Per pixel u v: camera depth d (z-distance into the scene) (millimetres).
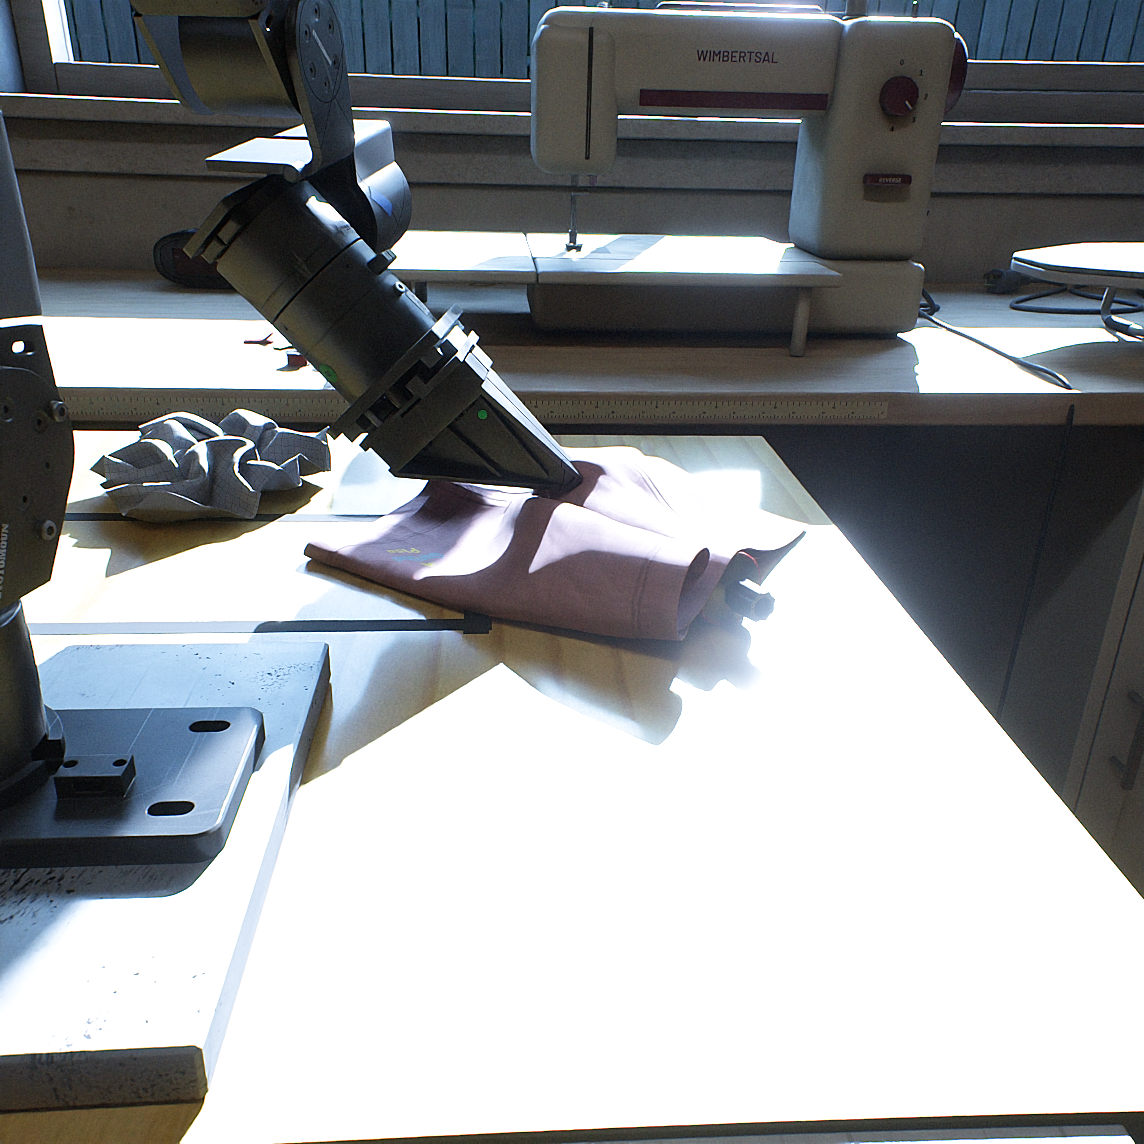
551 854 353
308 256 489
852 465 1587
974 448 1304
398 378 487
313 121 460
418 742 413
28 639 334
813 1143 261
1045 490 1141
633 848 357
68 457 326
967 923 329
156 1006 268
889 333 1076
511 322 1117
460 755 405
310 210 492
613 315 1037
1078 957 317
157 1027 262
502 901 332
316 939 315
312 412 843
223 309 1136
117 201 1356
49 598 522
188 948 286
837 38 981
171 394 829
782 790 390
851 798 386
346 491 677
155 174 1337
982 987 305
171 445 657
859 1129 266
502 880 340
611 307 1033
